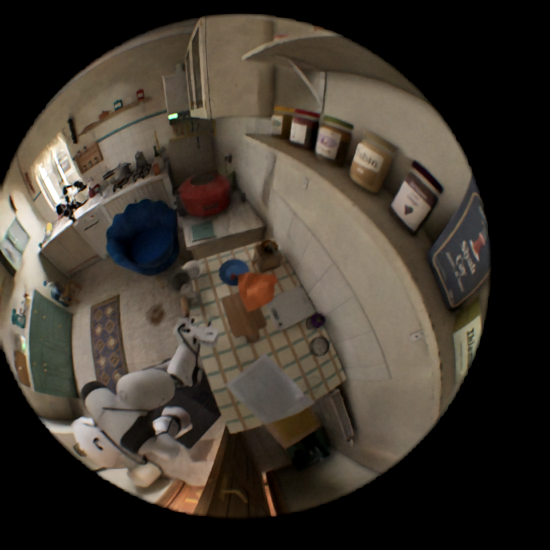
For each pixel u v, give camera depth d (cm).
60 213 77.6
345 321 52.4
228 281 83.0
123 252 123.4
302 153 29.4
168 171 151.0
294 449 67.3
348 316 50.3
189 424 50.8
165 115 116.9
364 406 36.7
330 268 56.0
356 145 25.3
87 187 132.0
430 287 9.8
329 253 54.8
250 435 82.6
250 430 85.9
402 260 12.4
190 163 189.6
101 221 143.9
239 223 107.9
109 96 51.6
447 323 6.1
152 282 169.1
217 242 106.5
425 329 8.3
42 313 71.7
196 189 95.3
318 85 20.4
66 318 118.2
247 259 92.3
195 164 193.8
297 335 67.9
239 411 49.1
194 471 49.1
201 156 186.6
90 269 181.6
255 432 84.4
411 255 12.8
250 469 40.8
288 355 63.0
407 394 15.9
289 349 64.5
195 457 63.2
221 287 82.9
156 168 133.2
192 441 45.0
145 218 144.8
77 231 133.7
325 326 67.8
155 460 49.6
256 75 29.5
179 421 45.8
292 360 61.5
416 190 10.1
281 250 96.2
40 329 59.3
